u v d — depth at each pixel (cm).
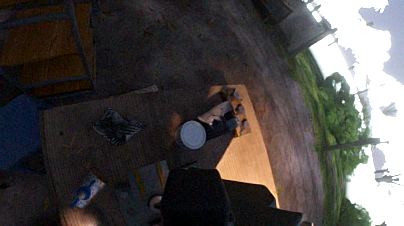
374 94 1374.1
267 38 272.4
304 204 194.8
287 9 255.3
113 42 113.2
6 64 35.0
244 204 14.0
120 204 23.5
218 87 44.8
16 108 38.2
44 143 20.2
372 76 1447.4
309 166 227.4
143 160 29.4
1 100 56.2
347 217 286.2
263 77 211.9
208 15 191.2
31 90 71.4
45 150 20.0
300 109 257.7
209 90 42.7
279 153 184.4
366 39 897.8
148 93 33.6
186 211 5.4
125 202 24.0
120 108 29.7
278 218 9.1
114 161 26.5
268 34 284.2
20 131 37.9
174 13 159.0
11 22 21.9
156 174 25.6
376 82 1385.9
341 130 319.4
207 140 36.5
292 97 250.4
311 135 260.5
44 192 63.0
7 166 31.5
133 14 130.3
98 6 105.2
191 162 34.4
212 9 202.4
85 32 59.0
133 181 23.4
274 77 231.9
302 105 269.0
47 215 59.3
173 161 32.4
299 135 228.8
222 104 32.8
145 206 25.5
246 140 44.9
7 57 35.3
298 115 245.4
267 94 204.2
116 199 24.6
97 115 26.9
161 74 128.9
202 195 6.1
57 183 19.7
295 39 291.3
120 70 111.2
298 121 239.2
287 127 211.5
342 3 721.0
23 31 40.5
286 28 301.9
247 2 294.2
